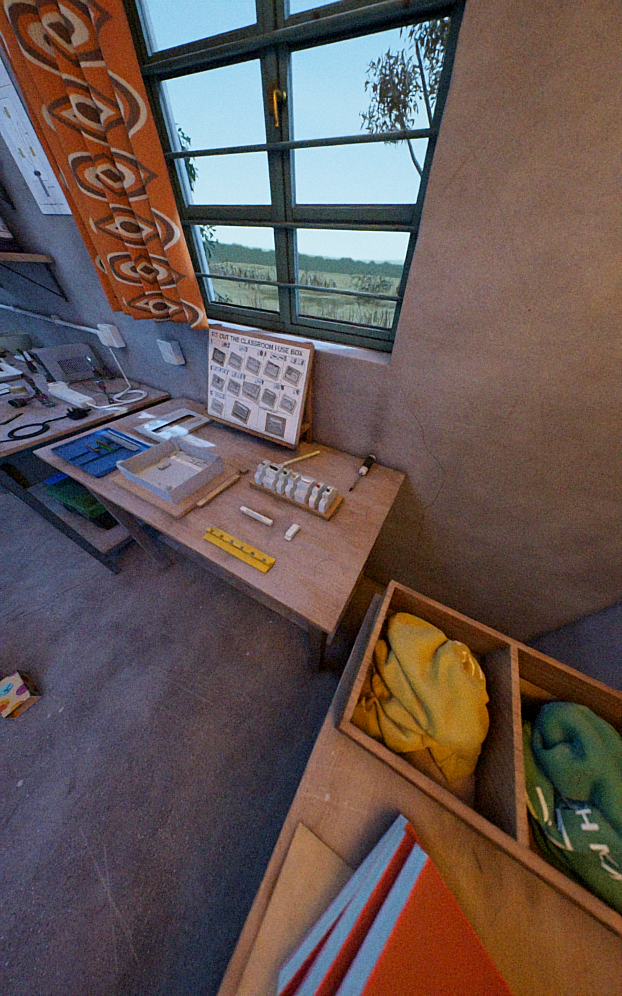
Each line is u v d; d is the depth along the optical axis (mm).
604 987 278
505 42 342
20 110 715
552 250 431
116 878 720
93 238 724
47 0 456
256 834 790
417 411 716
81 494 1319
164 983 621
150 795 833
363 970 221
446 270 508
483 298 508
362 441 874
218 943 661
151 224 657
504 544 863
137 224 680
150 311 840
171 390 1234
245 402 861
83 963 632
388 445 833
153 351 1111
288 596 521
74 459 801
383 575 1373
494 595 1048
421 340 604
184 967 636
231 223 749
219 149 654
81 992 607
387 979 210
